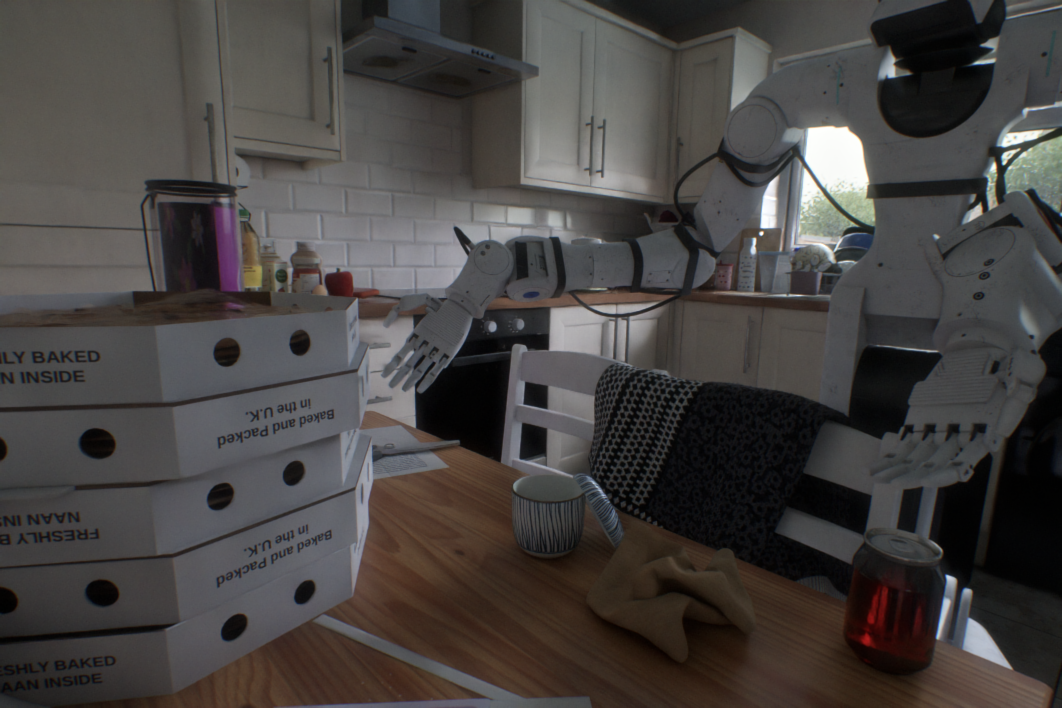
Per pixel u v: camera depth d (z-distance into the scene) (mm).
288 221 2119
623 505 952
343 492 529
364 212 2311
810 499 838
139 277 1360
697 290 2945
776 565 849
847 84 795
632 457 947
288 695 425
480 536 676
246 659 462
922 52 742
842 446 750
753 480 820
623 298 2545
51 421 380
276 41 1711
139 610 416
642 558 534
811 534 782
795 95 843
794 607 548
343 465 544
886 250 817
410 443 1003
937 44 735
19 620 402
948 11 691
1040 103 704
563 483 670
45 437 381
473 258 988
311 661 461
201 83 1377
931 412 519
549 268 1019
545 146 2482
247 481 458
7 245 1192
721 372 2726
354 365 538
